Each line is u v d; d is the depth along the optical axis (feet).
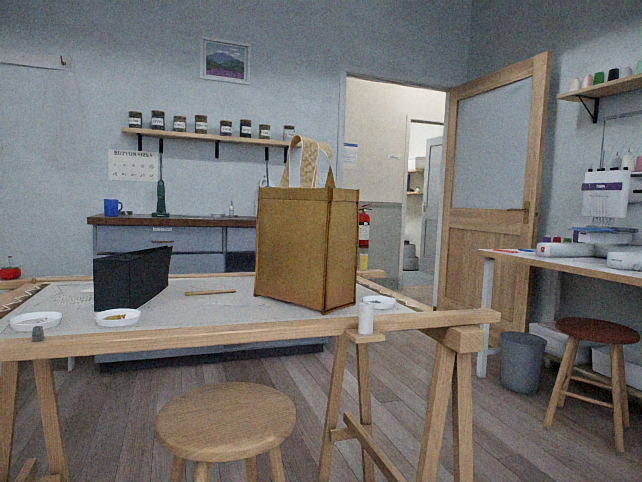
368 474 4.914
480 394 7.580
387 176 16.131
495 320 3.014
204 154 9.660
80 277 3.704
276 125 10.160
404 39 11.089
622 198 6.200
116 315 2.575
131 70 8.982
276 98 10.095
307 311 2.931
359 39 10.663
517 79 9.410
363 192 15.853
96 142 8.893
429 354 9.517
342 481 5.080
